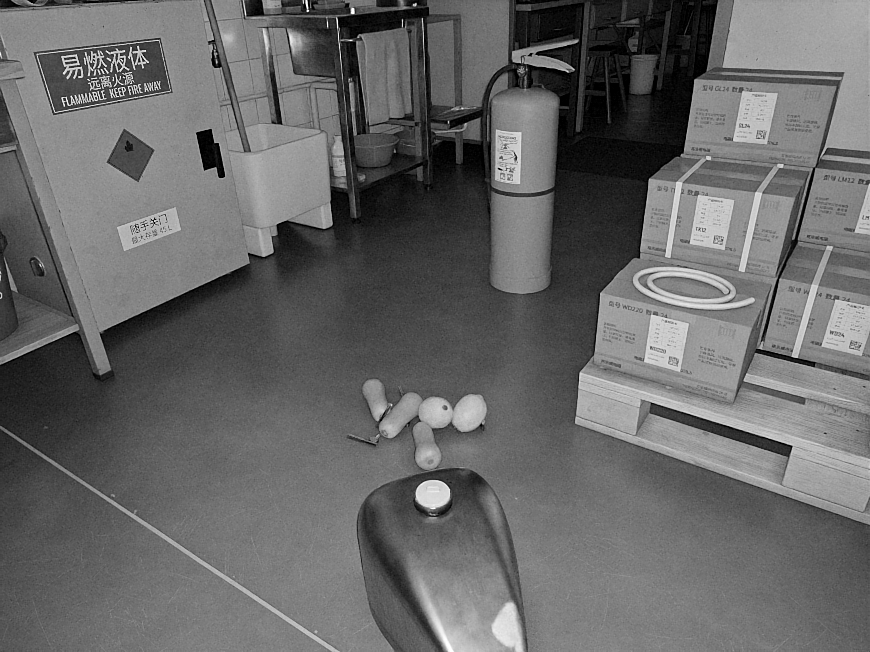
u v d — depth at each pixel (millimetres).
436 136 3587
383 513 1020
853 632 1003
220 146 2070
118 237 1856
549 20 3296
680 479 1312
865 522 1191
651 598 1069
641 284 1380
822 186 1481
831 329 1364
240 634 1038
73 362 1804
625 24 5373
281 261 2391
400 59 2570
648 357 1351
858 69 1593
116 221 1839
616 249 2378
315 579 1127
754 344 1351
